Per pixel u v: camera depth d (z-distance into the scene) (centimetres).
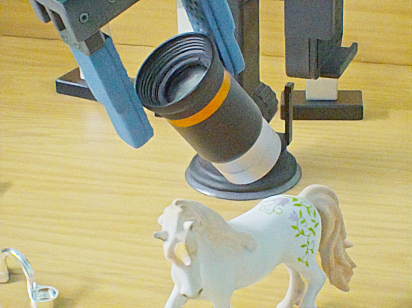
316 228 57.8
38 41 101.2
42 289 64.3
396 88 89.2
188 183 75.9
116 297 64.3
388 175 76.3
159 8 97.2
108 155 80.4
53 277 66.4
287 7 65.3
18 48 99.8
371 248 68.1
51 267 67.4
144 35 98.6
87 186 76.3
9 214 73.3
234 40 53.7
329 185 75.3
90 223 71.9
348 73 92.2
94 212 73.1
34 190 76.1
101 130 84.1
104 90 50.6
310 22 65.2
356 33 93.2
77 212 73.2
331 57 71.9
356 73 92.2
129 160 79.6
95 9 47.6
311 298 58.8
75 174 78.0
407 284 64.5
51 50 99.1
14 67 95.8
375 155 79.0
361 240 68.9
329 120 84.3
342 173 76.8
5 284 65.9
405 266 66.2
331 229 59.4
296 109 84.0
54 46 99.9
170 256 50.8
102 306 63.5
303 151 79.9
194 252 51.2
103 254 68.5
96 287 65.3
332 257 59.8
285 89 75.7
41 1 48.3
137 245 69.3
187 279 51.3
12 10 101.3
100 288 65.2
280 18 94.5
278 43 95.5
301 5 65.0
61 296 64.6
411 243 68.4
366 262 66.7
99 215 72.8
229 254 54.9
